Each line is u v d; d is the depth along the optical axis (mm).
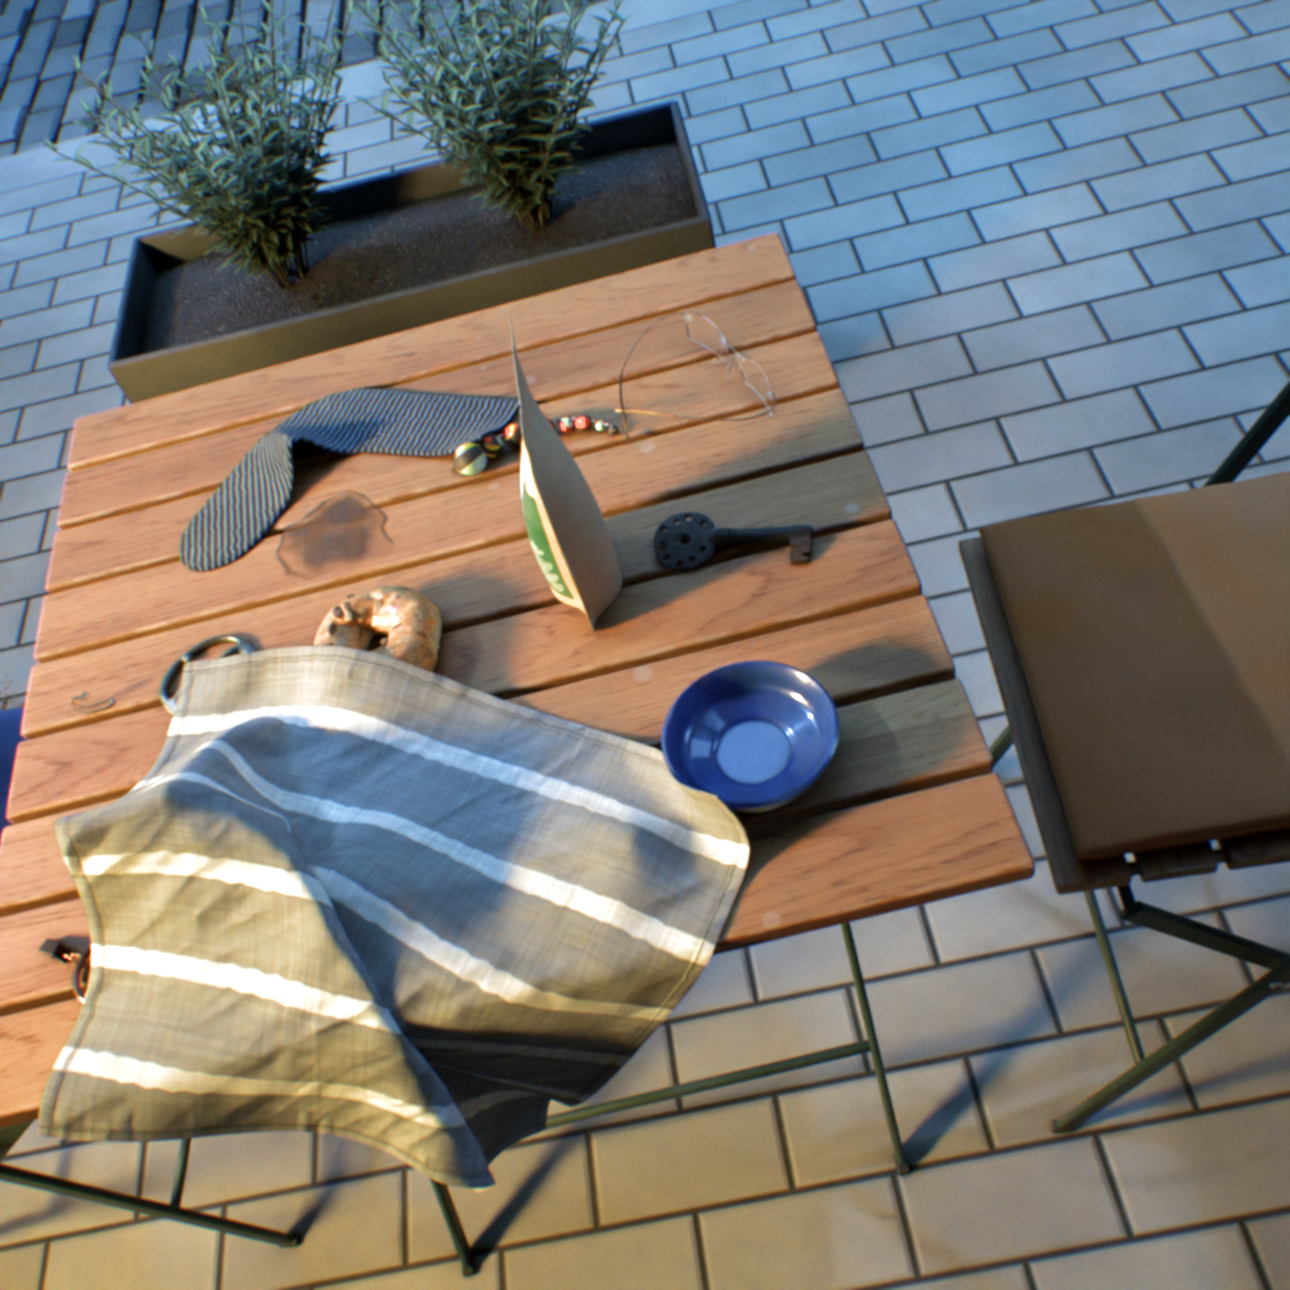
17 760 863
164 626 918
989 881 687
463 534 913
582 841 732
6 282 2648
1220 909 1387
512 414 975
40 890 794
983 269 2093
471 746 797
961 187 2234
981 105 2371
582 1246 1304
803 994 1418
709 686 763
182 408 1065
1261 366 1850
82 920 775
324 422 1014
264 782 802
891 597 813
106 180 2827
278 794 800
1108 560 1080
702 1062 1394
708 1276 1265
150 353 1686
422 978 698
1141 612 1041
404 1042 698
